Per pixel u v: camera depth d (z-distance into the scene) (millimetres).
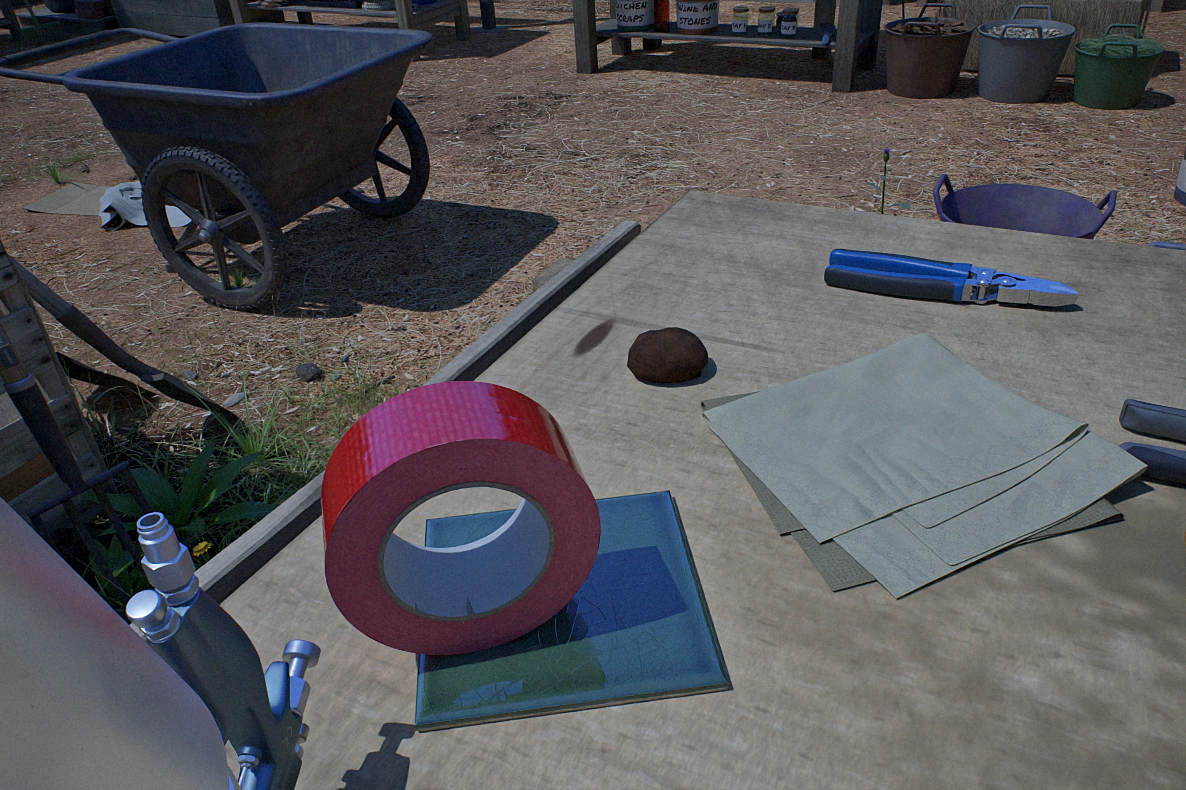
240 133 2556
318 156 2800
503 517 546
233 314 2845
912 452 575
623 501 552
